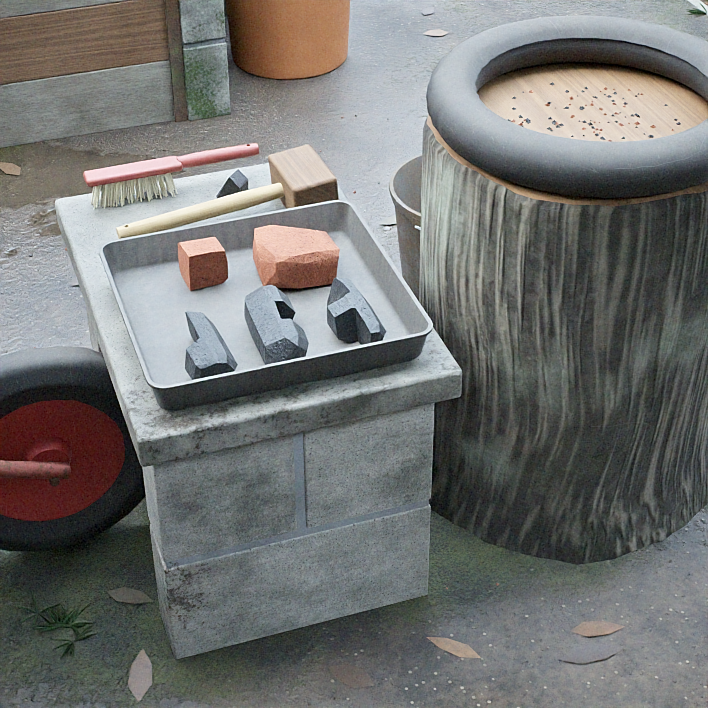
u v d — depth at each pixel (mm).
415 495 2001
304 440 1877
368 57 3584
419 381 1828
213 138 3253
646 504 2175
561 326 1966
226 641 2043
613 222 1863
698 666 2017
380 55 3592
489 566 2175
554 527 2160
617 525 2165
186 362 1817
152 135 3266
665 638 2058
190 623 1999
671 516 2211
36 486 2132
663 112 2059
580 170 1826
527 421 2075
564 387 2023
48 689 1990
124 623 2087
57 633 2072
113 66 3201
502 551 2200
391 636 2064
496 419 2107
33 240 2914
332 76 3500
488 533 2208
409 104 3379
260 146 3222
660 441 2121
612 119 2043
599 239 1879
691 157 1837
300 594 2038
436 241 2060
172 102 3298
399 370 1842
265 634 2061
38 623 2087
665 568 2169
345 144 3228
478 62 2052
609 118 2045
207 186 2215
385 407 1833
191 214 2098
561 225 1875
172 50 3214
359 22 3752
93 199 2179
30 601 2122
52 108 3210
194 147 3220
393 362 1844
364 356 1817
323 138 3250
